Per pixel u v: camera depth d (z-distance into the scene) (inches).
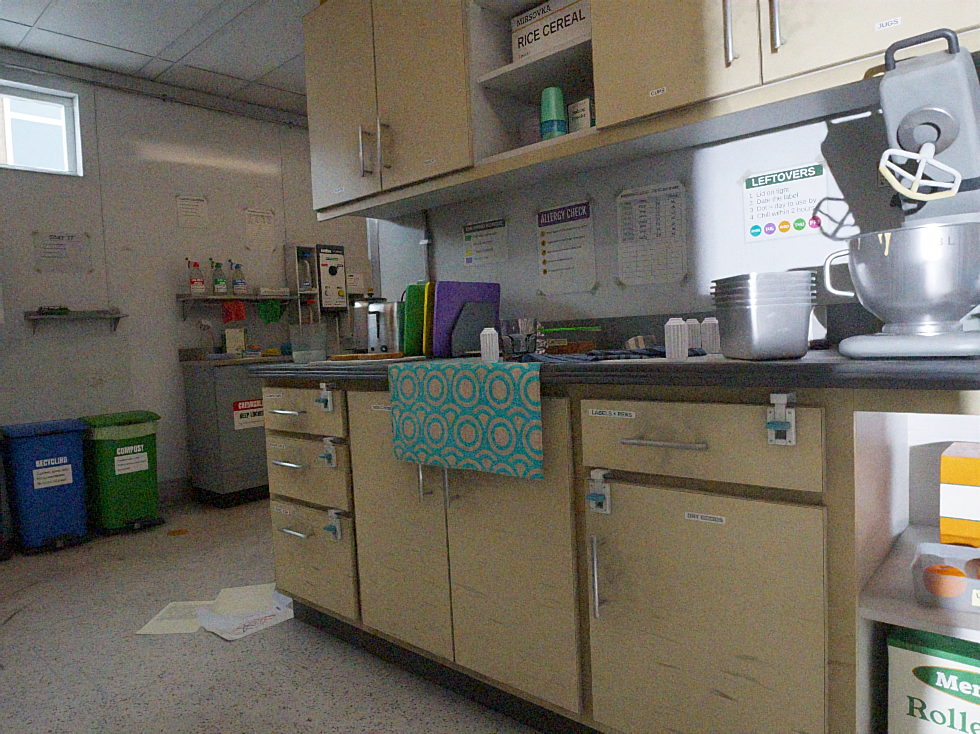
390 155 82.52
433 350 79.56
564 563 55.66
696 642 48.00
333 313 197.43
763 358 44.70
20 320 138.33
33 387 139.98
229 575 110.10
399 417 66.54
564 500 55.17
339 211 91.65
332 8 88.31
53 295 142.98
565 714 57.73
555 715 61.26
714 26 54.16
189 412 162.44
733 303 46.08
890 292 39.27
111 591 104.87
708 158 68.92
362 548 74.87
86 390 147.77
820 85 49.80
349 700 69.98
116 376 152.54
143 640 86.56
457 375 60.59
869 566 46.66
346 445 76.20
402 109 80.42
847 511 41.19
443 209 95.71
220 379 152.64
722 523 46.02
